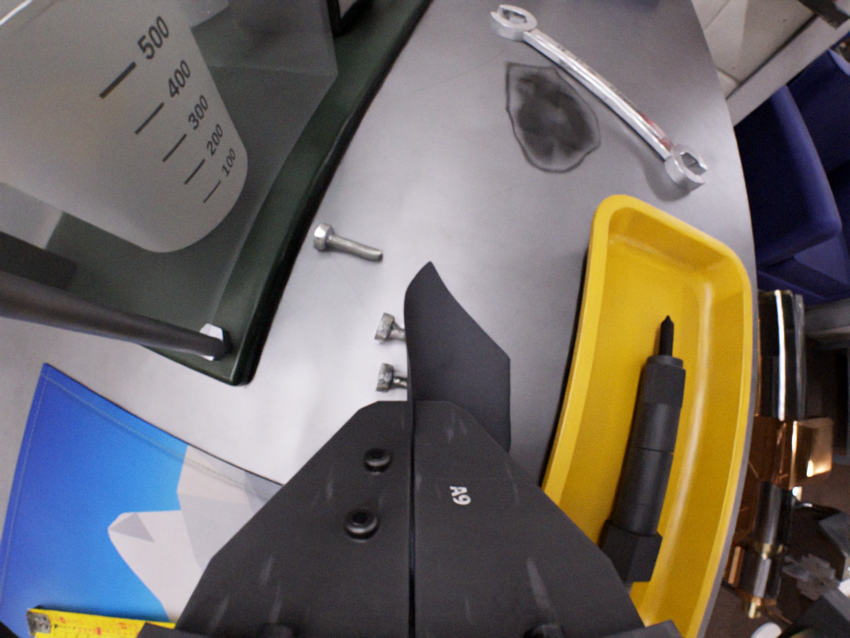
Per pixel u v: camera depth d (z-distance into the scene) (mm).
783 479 653
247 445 124
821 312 1099
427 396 128
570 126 174
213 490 116
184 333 88
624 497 116
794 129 674
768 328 814
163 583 102
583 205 162
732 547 770
